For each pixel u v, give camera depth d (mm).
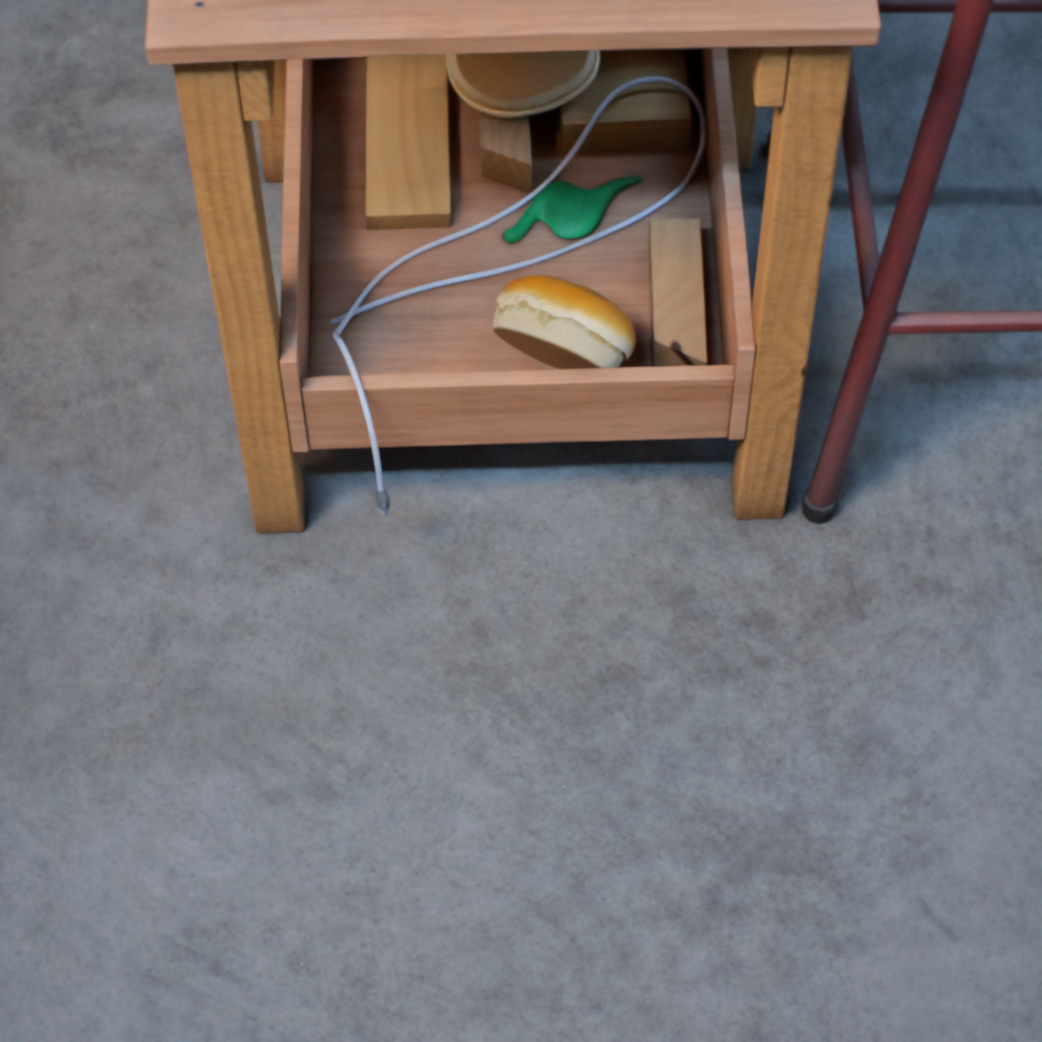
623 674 2025
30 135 2286
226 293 1804
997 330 1912
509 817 1967
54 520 2096
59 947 1919
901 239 1830
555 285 1927
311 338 2019
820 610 2050
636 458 2118
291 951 1917
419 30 1564
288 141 1977
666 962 1910
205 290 2202
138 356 2171
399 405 1936
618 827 1963
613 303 1937
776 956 1911
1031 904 1927
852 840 1955
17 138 2285
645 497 2101
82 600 2060
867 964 1907
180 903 1935
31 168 2268
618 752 1993
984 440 2124
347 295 2038
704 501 2098
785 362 1896
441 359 2008
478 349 2013
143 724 2007
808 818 1964
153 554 2080
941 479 2106
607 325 1911
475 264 2051
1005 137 2275
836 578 2063
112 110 2298
